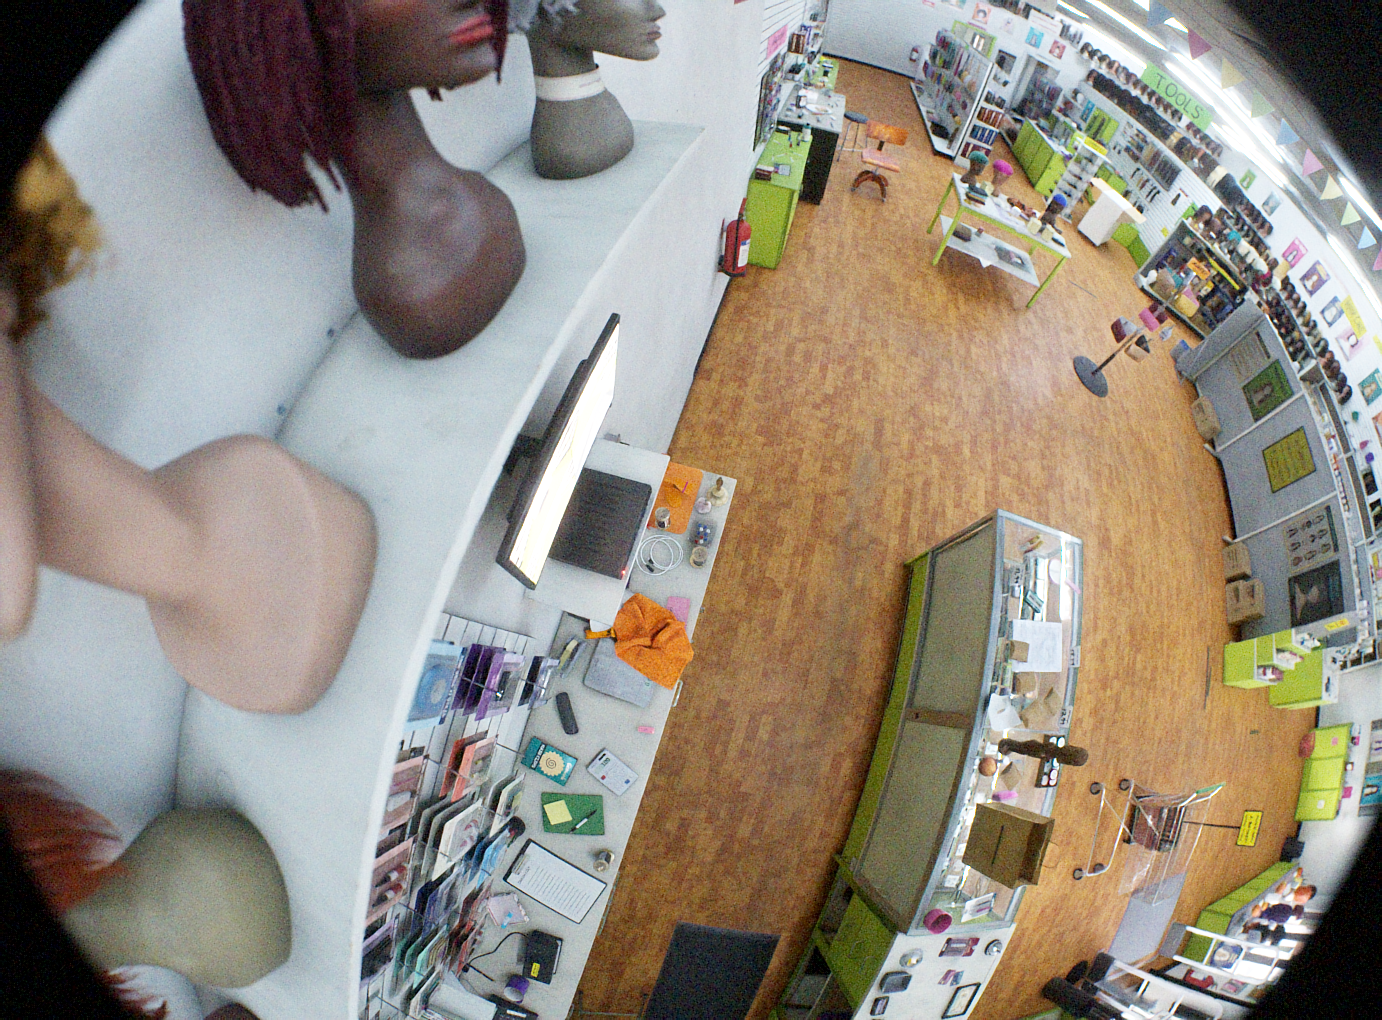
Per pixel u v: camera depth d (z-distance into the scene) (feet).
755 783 6.898
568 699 4.649
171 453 0.693
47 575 0.294
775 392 9.569
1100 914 4.957
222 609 0.590
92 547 0.282
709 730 7.231
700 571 5.199
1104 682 7.242
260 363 0.937
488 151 1.515
